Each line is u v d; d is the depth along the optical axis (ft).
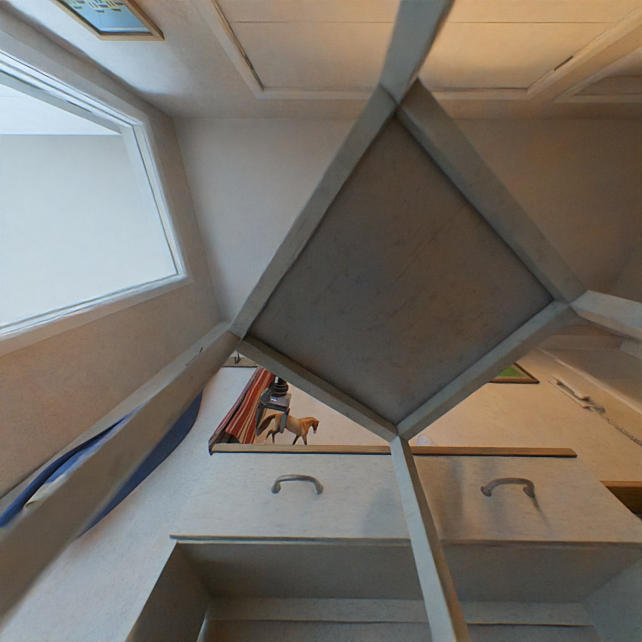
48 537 0.469
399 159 1.034
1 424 2.380
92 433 3.136
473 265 1.239
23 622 1.646
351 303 1.343
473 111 4.399
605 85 3.697
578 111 4.371
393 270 1.256
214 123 4.786
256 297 1.220
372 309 1.359
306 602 1.694
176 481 2.557
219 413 3.483
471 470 1.684
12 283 6.367
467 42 2.761
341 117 4.679
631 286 5.810
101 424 3.278
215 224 5.647
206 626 1.635
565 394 3.897
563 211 5.445
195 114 4.595
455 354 1.493
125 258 6.033
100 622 1.648
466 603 1.695
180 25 2.546
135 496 2.413
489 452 1.806
